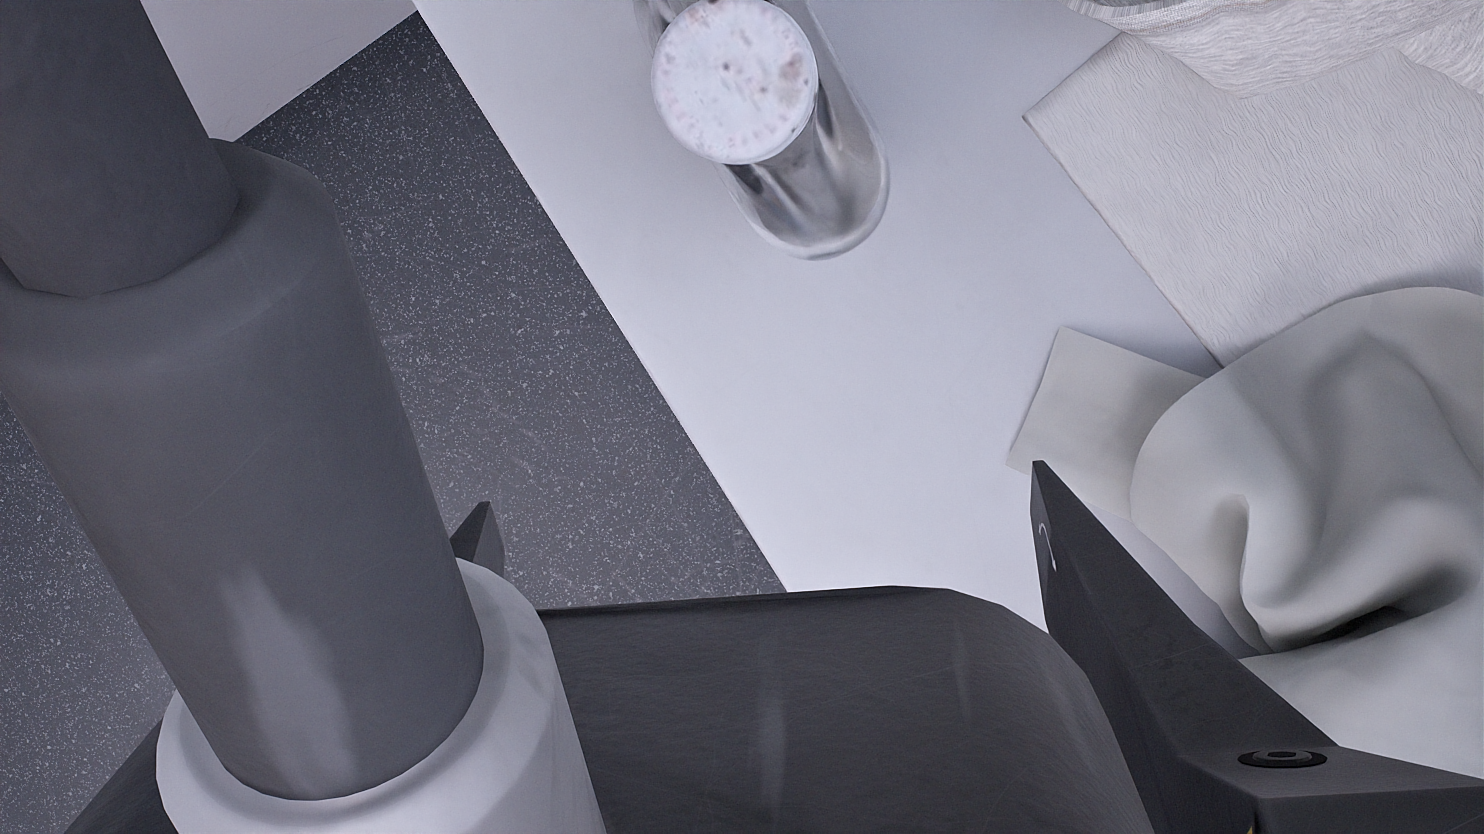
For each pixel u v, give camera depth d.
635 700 0.058
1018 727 0.054
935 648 0.060
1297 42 0.352
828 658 0.060
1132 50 0.384
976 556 0.417
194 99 1.050
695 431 0.418
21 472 1.420
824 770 0.051
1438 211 0.384
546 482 1.368
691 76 0.246
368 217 1.334
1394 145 0.382
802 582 0.424
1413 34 0.353
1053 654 0.063
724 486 0.420
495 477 1.372
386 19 1.159
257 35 1.001
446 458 1.373
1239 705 0.153
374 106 1.312
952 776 0.050
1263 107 0.383
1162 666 0.159
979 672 0.058
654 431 1.348
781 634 0.062
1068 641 0.184
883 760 0.052
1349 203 0.386
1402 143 0.382
